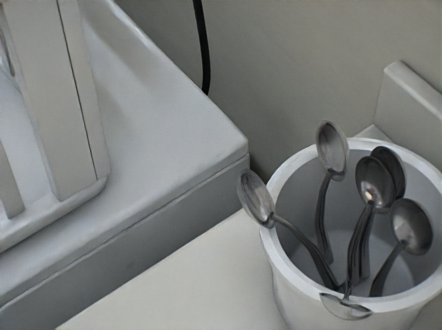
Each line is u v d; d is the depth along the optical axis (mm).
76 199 621
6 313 627
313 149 509
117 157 668
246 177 468
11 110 680
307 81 716
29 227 608
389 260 467
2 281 608
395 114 597
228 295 553
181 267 566
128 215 641
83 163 599
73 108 552
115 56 729
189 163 663
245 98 834
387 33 590
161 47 947
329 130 471
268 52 746
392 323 485
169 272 564
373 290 499
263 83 785
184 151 670
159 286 558
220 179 689
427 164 502
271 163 862
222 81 858
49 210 611
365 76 640
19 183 640
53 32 495
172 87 707
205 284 558
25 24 478
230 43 799
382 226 558
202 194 688
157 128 683
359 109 671
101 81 713
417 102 568
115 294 556
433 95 566
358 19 609
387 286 549
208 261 568
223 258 569
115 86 710
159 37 936
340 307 416
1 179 572
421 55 571
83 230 631
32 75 509
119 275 694
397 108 591
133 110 695
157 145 674
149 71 718
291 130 787
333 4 626
